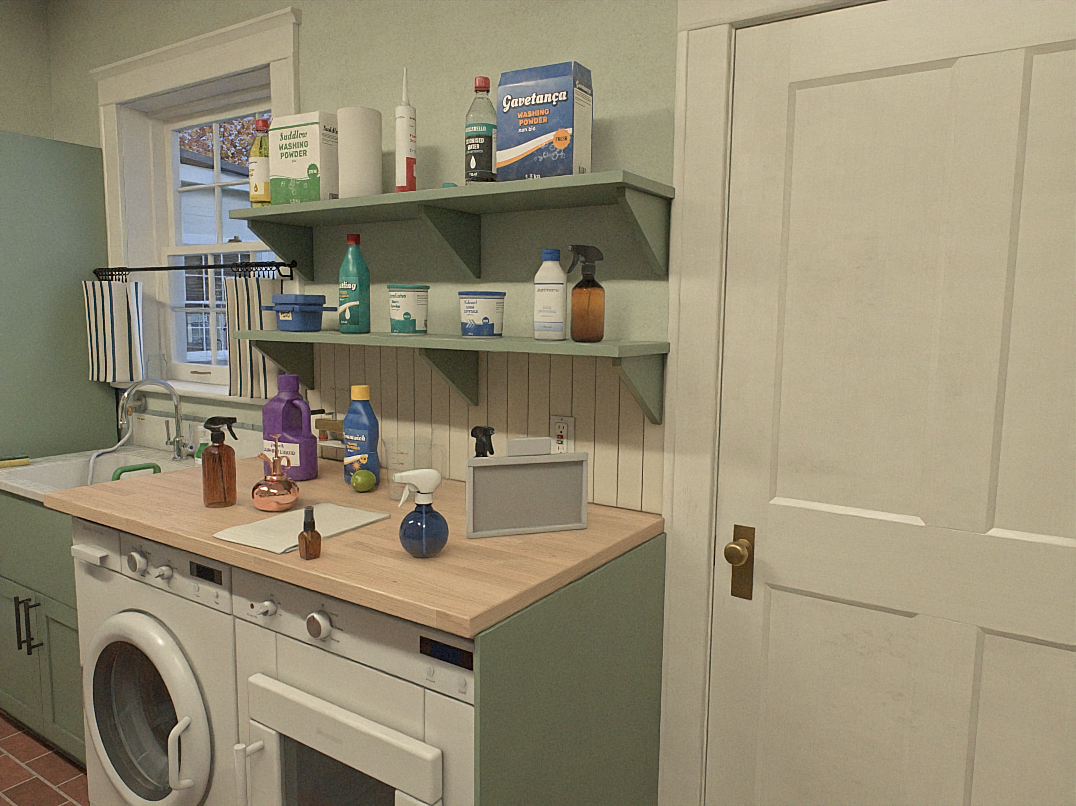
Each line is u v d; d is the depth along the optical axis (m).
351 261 2.055
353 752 1.395
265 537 1.550
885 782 1.588
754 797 1.744
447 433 2.136
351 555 1.475
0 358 2.727
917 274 1.470
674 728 1.817
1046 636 1.400
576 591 1.443
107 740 1.922
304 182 2.034
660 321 1.763
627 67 1.751
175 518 1.718
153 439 2.964
